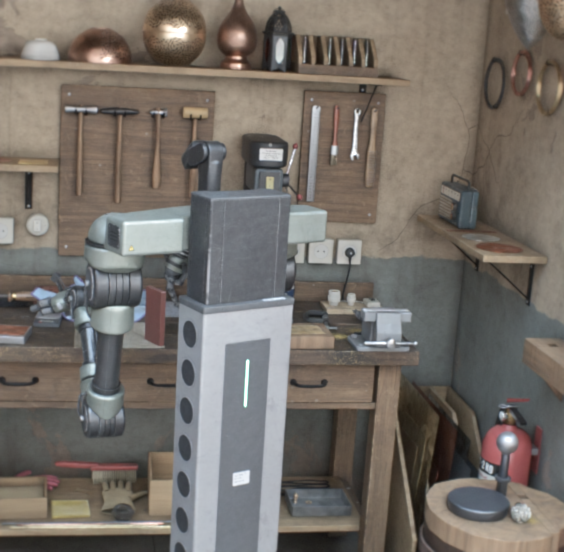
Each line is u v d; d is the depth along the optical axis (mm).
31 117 3489
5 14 3398
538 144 3233
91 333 2828
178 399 2554
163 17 3292
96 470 3667
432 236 3817
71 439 3774
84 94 3482
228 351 2480
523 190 3340
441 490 2915
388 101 3674
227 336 2471
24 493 3466
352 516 3555
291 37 3442
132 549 3737
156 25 3300
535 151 3254
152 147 3560
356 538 3930
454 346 3933
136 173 3572
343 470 3873
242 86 3579
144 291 3661
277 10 3412
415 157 3737
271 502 2660
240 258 2462
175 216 2467
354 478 3993
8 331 3110
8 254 3583
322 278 3786
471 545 2674
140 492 3575
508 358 3432
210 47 3531
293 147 3447
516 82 3408
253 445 2584
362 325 3330
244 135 3516
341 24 3585
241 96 3587
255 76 3360
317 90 3620
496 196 3561
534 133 3264
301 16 3556
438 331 3908
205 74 3333
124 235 2375
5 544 3704
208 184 2566
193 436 2508
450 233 3428
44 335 3179
